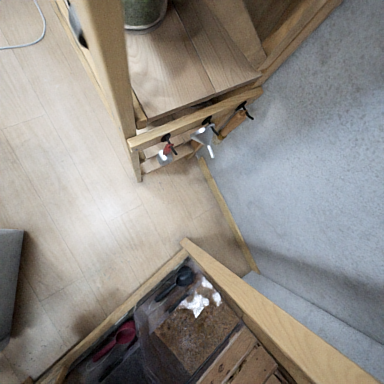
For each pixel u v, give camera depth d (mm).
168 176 992
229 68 344
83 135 894
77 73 906
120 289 889
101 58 151
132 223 925
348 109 322
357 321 539
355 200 383
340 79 312
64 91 885
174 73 314
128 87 200
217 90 334
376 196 346
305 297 727
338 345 539
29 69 852
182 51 321
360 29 265
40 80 861
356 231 413
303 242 586
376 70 270
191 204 1015
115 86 188
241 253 1076
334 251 494
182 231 991
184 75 319
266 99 460
